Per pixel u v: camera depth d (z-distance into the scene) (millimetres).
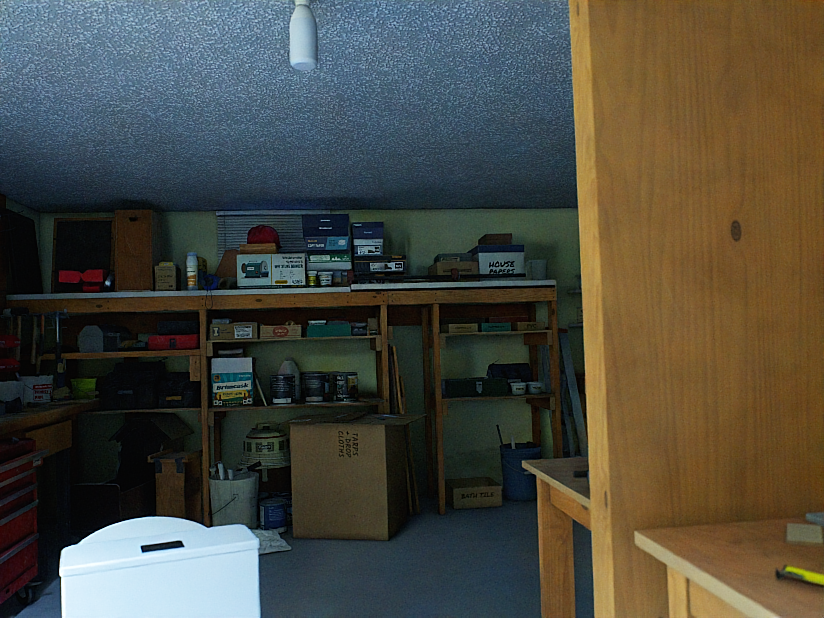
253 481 4258
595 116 1354
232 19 2158
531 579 3389
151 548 1527
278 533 4309
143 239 4569
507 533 4204
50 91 2698
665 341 1350
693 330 1359
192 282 4622
